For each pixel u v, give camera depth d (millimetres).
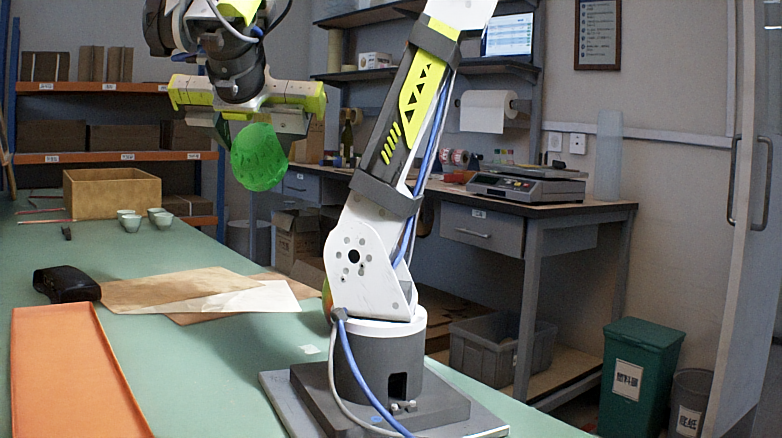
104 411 469
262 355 663
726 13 1887
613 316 2344
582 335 2556
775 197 1590
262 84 585
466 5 466
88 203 1413
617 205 2149
